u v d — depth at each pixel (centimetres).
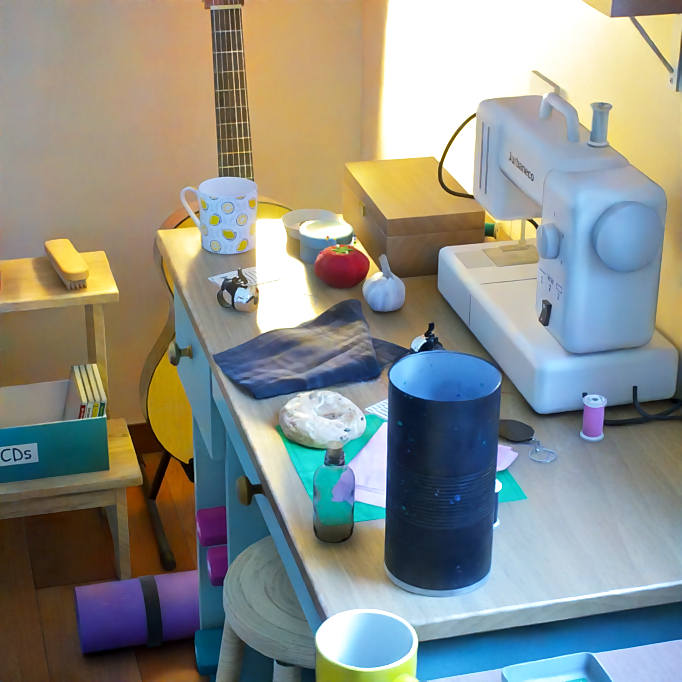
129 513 300.8
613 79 190.9
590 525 156.4
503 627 144.4
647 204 167.7
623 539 154.2
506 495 161.2
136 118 292.1
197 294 206.6
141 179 297.2
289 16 291.5
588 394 175.8
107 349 310.0
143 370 286.6
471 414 137.6
